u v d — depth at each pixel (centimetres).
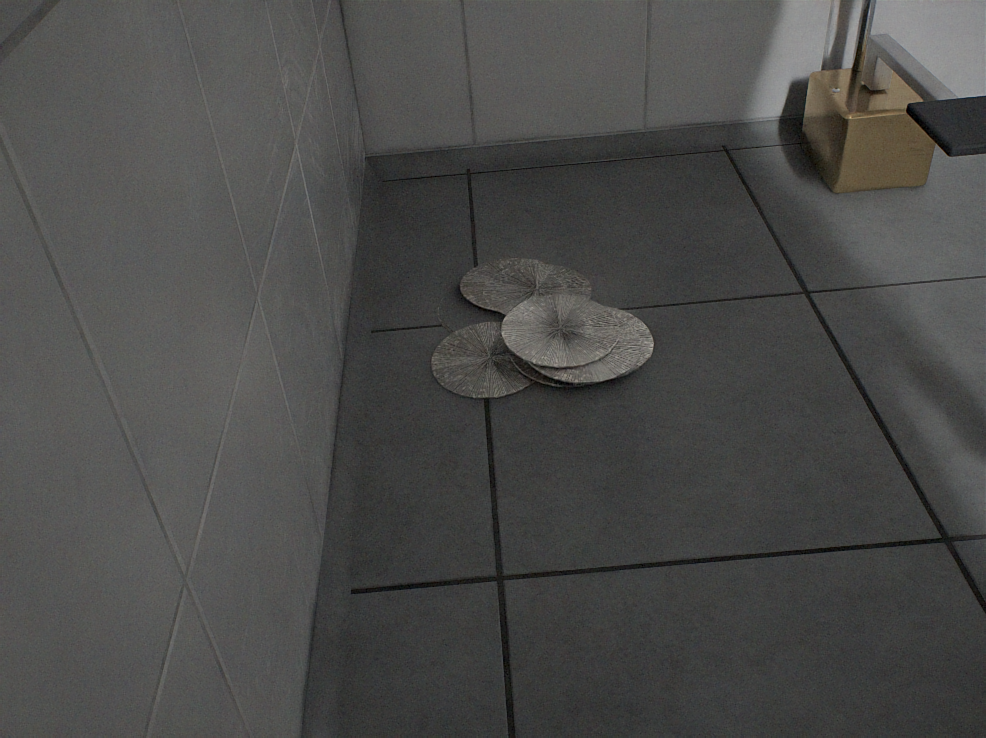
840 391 77.1
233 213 49.7
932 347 80.6
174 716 35.1
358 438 76.5
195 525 39.2
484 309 89.1
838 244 94.1
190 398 40.0
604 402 78.0
